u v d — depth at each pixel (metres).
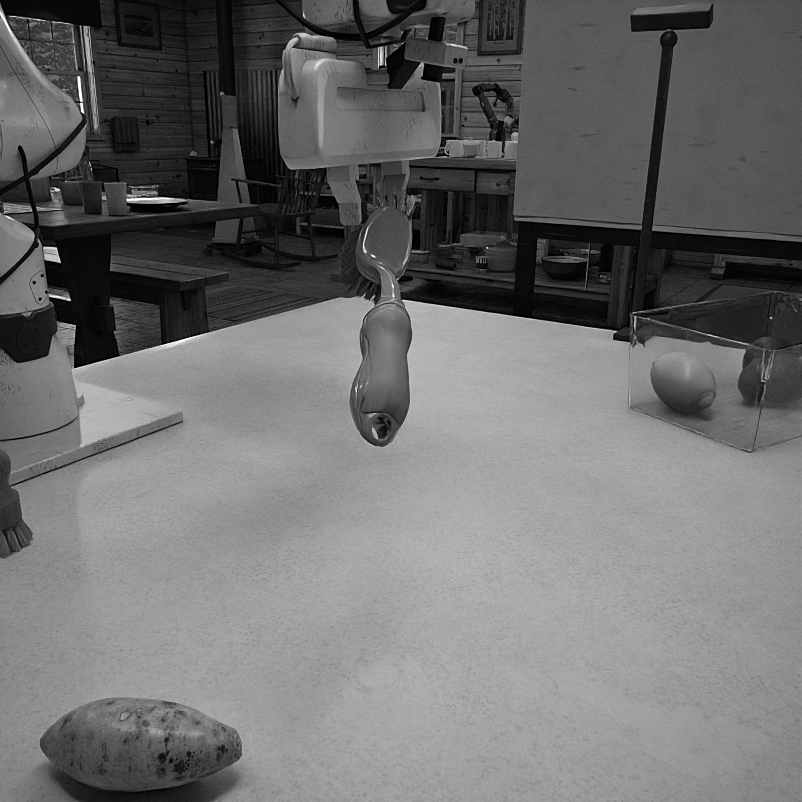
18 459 0.851
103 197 3.421
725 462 0.912
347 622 0.606
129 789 0.431
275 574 0.670
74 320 3.283
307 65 0.556
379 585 0.656
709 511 0.793
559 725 0.505
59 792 0.448
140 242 7.534
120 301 5.019
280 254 6.760
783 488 0.847
